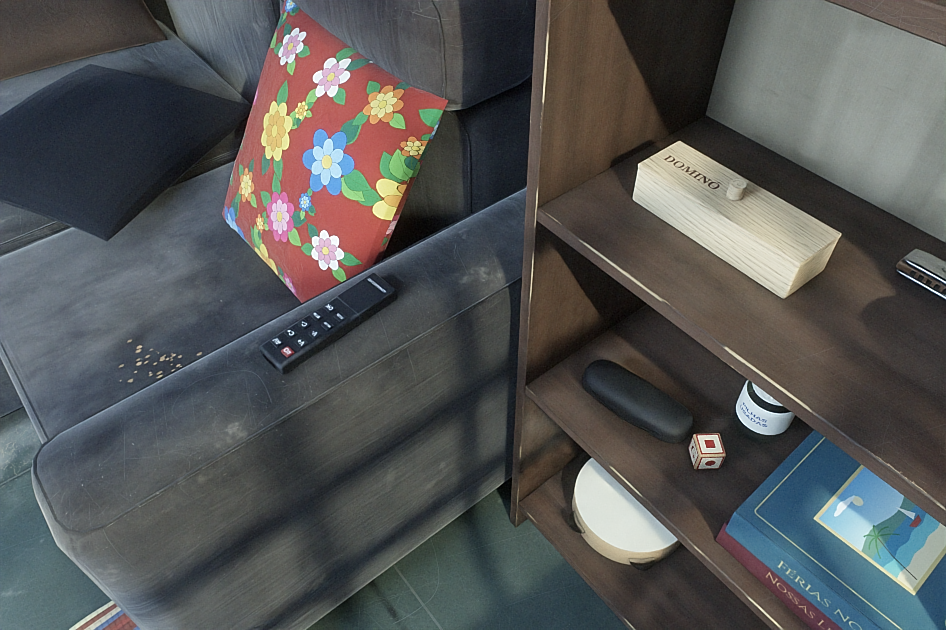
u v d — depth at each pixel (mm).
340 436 892
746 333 663
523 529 1350
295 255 1074
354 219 1010
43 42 1544
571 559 1207
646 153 846
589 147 781
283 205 1083
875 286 699
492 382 1060
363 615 1251
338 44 1048
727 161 834
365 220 1007
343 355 865
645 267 721
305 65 1051
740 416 949
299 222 1060
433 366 933
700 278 710
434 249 981
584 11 653
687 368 1040
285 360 835
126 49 1681
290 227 1074
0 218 1295
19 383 1062
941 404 609
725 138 863
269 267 1197
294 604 1074
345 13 997
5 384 1425
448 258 968
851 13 704
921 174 724
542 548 1325
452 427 1063
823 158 799
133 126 1293
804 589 771
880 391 618
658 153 767
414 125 949
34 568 1317
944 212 725
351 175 997
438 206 1136
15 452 1477
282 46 1095
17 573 1311
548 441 1202
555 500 1278
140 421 806
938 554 762
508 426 1184
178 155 1295
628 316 1109
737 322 671
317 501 947
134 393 850
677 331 1086
